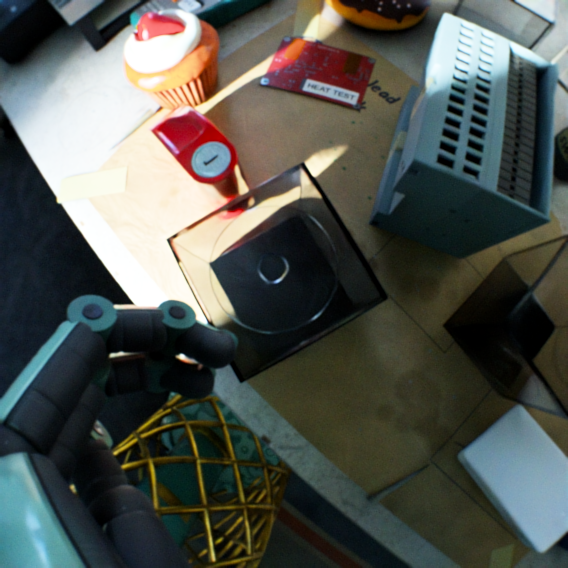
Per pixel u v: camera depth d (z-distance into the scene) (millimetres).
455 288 227
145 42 178
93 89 254
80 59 260
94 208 238
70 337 68
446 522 206
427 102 137
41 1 226
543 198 137
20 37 240
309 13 259
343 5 234
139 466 293
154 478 282
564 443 211
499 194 132
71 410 62
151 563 52
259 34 256
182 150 175
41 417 52
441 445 214
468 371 220
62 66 260
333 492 212
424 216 185
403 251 231
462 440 213
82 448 70
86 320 75
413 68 252
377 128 243
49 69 260
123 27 264
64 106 253
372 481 211
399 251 231
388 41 256
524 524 148
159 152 242
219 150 175
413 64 253
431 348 223
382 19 233
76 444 67
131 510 66
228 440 428
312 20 258
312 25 257
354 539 908
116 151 244
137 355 93
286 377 221
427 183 148
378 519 209
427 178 144
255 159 240
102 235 236
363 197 236
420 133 135
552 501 149
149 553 54
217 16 242
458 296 226
